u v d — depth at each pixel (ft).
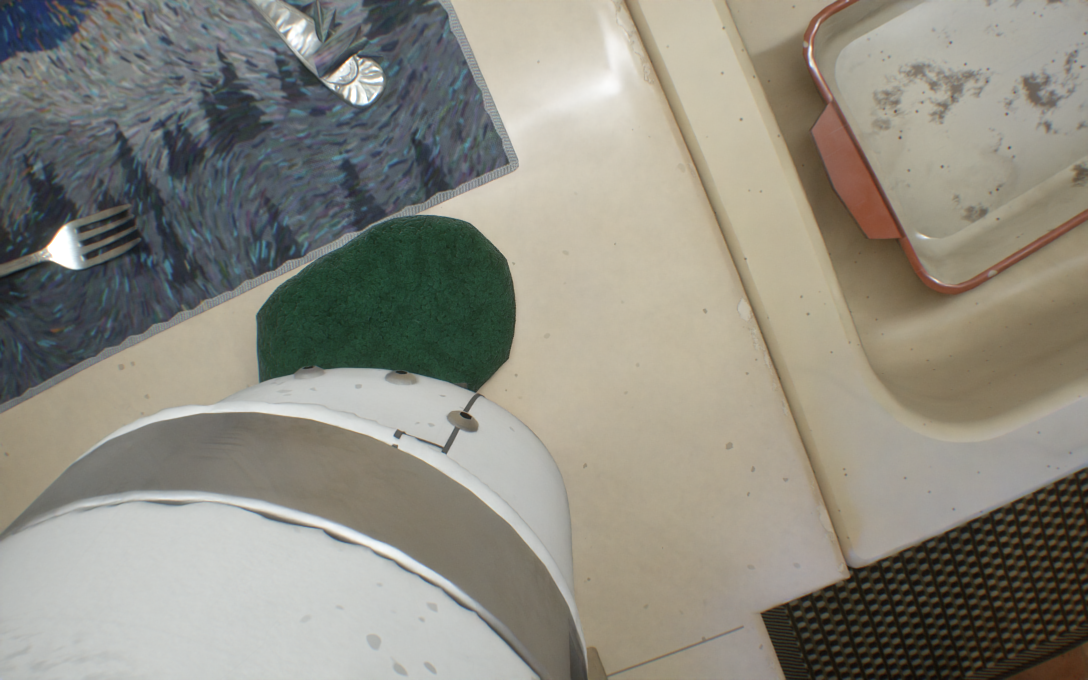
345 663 0.206
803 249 1.397
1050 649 4.407
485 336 1.348
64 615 0.196
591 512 1.406
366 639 0.218
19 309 1.423
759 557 1.399
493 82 1.322
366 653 0.213
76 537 0.233
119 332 1.415
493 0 1.305
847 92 1.738
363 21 1.318
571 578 0.407
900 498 1.443
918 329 1.805
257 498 0.258
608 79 1.311
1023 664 4.429
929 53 1.714
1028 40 1.693
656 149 1.320
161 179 1.374
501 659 0.253
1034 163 1.729
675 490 1.392
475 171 1.340
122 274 1.401
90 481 0.273
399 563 0.261
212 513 0.246
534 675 0.265
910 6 1.701
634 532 1.406
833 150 1.612
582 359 1.373
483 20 1.310
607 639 1.436
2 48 1.361
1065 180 1.717
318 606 0.221
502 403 1.391
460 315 1.345
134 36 1.344
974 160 1.738
